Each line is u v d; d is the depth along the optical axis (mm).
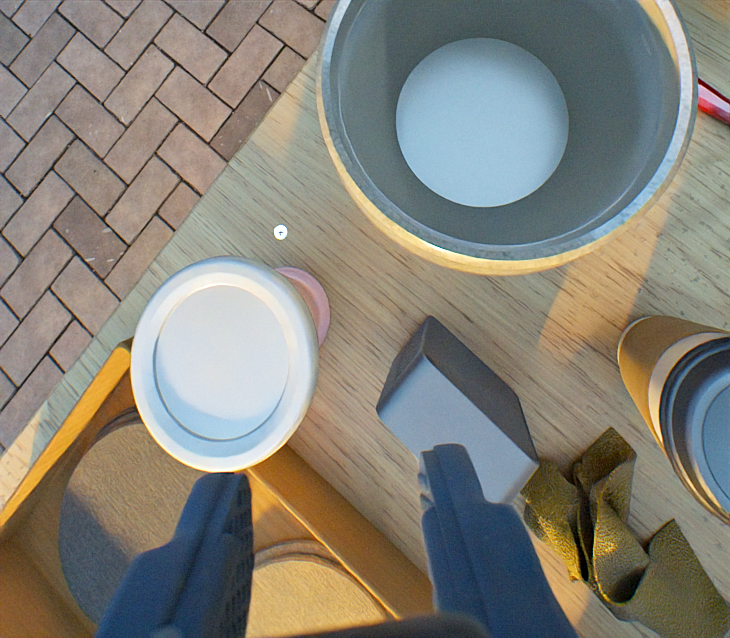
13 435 1197
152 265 343
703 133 302
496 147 313
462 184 311
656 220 296
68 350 1220
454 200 310
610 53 268
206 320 234
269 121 351
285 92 354
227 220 341
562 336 292
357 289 317
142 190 1277
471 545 81
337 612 269
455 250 184
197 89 1312
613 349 286
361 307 314
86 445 320
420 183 313
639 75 249
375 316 312
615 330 288
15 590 292
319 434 302
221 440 221
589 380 285
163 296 237
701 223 292
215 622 76
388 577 259
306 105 349
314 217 331
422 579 272
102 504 297
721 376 185
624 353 260
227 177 347
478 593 74
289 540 289
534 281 301
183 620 74
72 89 1377
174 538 91
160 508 291
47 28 1433
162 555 86
